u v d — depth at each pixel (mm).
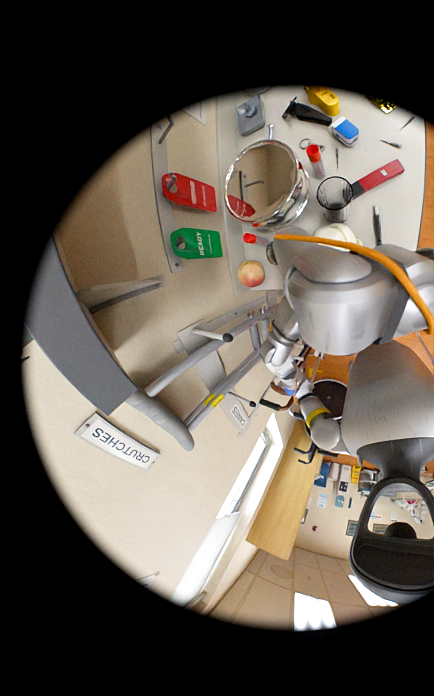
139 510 115
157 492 171
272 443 1451
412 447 133
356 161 123
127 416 144
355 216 206
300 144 120
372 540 70
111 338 116
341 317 53
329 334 64
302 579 767
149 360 185
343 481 3123
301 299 56
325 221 235
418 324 58
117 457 109
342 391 1429
